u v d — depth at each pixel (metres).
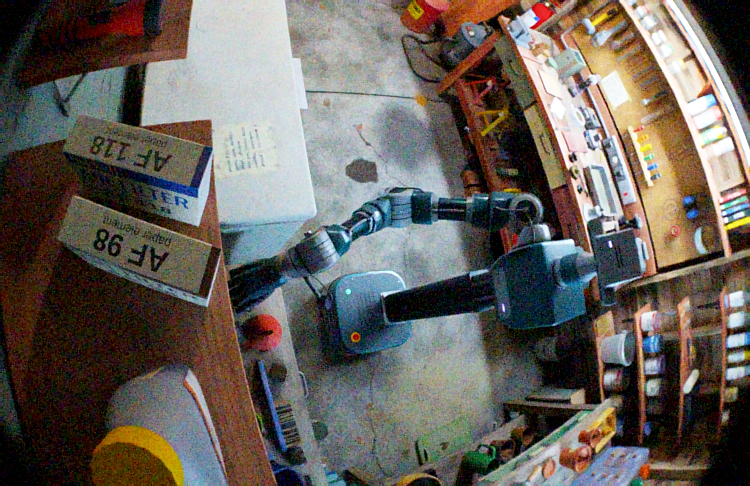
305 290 1.995
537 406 2.074
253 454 0.312
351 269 2.131
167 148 0.249
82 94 0.554
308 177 1.198
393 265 2.247
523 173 2.461
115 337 0.284
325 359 1.951
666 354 1.805
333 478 1.592
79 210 0.210
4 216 0.242
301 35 2.364
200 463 0.150
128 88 1.150
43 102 0.354
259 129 1.160
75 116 0.530
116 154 0.230
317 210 2.125
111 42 0.310
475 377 2.317
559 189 1.916
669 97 1.509
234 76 1.163
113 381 0.272
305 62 2.322
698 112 1.278
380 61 2.596
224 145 1.099
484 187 2.716
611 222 1.855
